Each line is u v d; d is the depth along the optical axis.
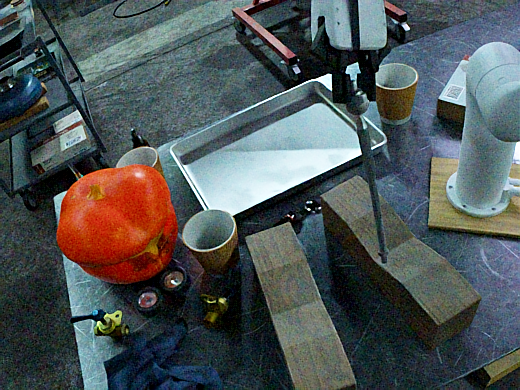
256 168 1.059
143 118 2.847
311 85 1.112
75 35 4.035
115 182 0.902
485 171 0.692
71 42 3.973
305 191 0.969
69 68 3.667
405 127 0.954
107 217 0.867
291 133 1.077
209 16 3.304
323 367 0.669
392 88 0.883
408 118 0.956
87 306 1.032
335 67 0.559
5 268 2.573
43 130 2.901
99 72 3.420
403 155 0.917
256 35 2.677
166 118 2.756
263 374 0.793
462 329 0.681
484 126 0.637
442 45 1.047
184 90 2.854
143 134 2.753
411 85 0.868
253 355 0.820
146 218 0.868
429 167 0.875
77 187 0.950
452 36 1.051
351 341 0.760
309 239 0.902
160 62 3.164
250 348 0.830
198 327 0.896
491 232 0.739
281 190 0.951
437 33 1.079
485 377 1.125
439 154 0.881
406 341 0.719
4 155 3.270
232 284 0.918
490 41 0.990
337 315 0.795
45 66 2.682
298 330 0.725
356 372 0.728
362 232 0.770
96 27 3.961
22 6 2.426
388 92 0.894
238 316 0.874
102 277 0.948
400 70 0.923
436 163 0.861
